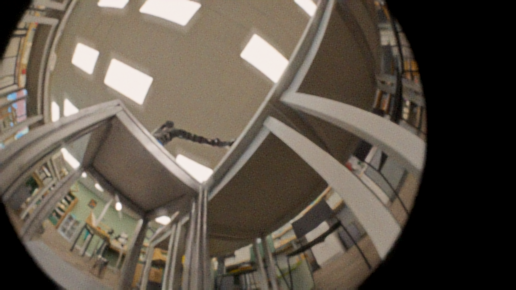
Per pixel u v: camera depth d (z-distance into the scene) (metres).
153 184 0.383
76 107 2.264
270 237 0.877
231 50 1.999
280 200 0.535
